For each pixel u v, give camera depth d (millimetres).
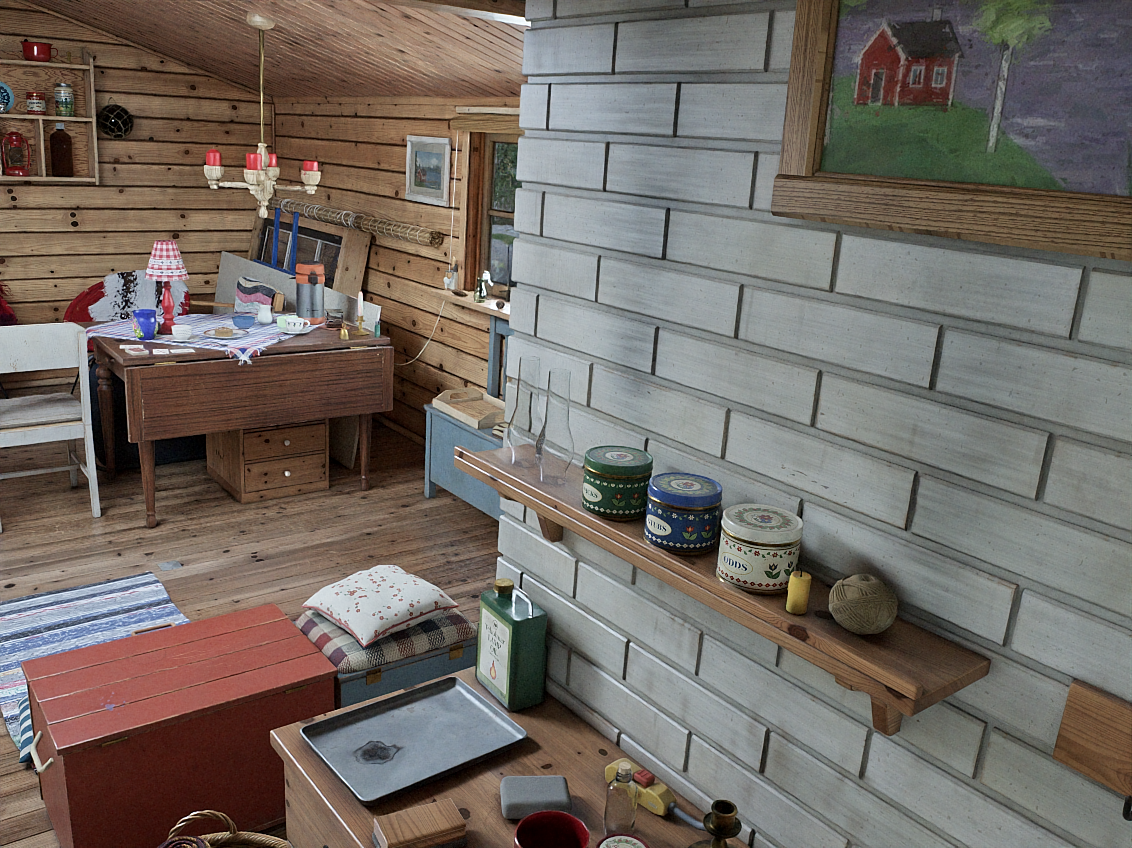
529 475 1350
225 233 6393
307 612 2585
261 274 5839
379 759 1330
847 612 932
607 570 1382
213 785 2157
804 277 1047
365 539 4035
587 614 1435
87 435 3974
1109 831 850
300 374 4134
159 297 5817
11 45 5350
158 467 4688
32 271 5729
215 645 2344
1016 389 873
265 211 4379
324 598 2506
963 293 904
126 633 3146
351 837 1187
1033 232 822
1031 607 887
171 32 5079
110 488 4379
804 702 1119
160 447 4706
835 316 1020
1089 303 813
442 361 5040
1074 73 789
